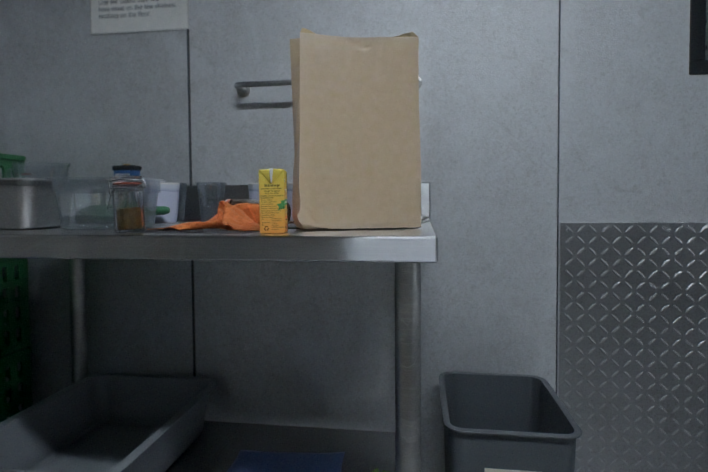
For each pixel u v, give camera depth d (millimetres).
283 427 1325
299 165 834
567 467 941
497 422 1261
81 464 1136
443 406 1069
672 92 1247
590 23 1269
